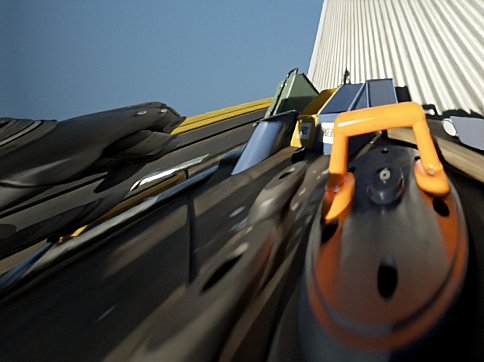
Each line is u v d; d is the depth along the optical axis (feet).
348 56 3.894
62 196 1.747
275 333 0.317
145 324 0.475
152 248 0.723
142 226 0.936
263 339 0.352
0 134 0.754
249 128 2.351
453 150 0.560
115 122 0.861
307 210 0.530
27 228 0.847
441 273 0.294
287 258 0.438
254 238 0.327
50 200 1.729
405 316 0.267
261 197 0.445
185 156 2.024
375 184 0.437
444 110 1.713
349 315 0.279
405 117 0.514
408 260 0.308
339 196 0.424
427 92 1.930
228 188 0.913
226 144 2.195
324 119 0.992
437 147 0.600
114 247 0.871
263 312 0.379
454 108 1.684
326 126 0.941
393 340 0.257
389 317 0.268
